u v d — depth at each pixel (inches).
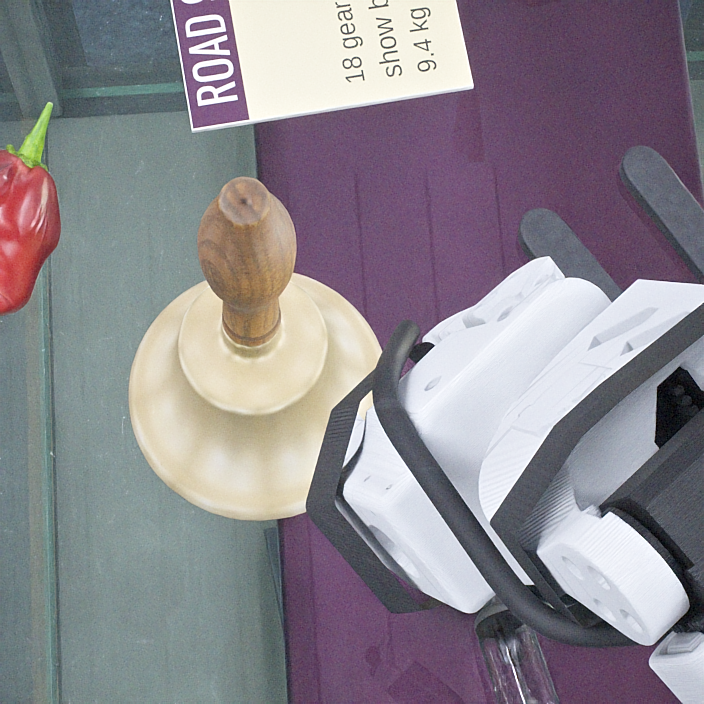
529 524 14.83
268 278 20.83
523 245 26.39
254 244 20.29
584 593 14.30
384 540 17.28
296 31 27.40
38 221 25.50
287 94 27.11
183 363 23.93
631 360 15.09
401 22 27.45
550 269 17.10
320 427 24.83
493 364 16.40
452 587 16.44
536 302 16.55
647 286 16.32
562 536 13.90
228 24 27.42
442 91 27.18
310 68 27.23
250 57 27.27
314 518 17.28
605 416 14.95
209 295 24.09
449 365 16.65
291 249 20.86
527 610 15.05
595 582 13.85
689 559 13.58
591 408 14.80
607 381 15.02
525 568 14.92
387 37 27.38
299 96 27.11
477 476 16.42
